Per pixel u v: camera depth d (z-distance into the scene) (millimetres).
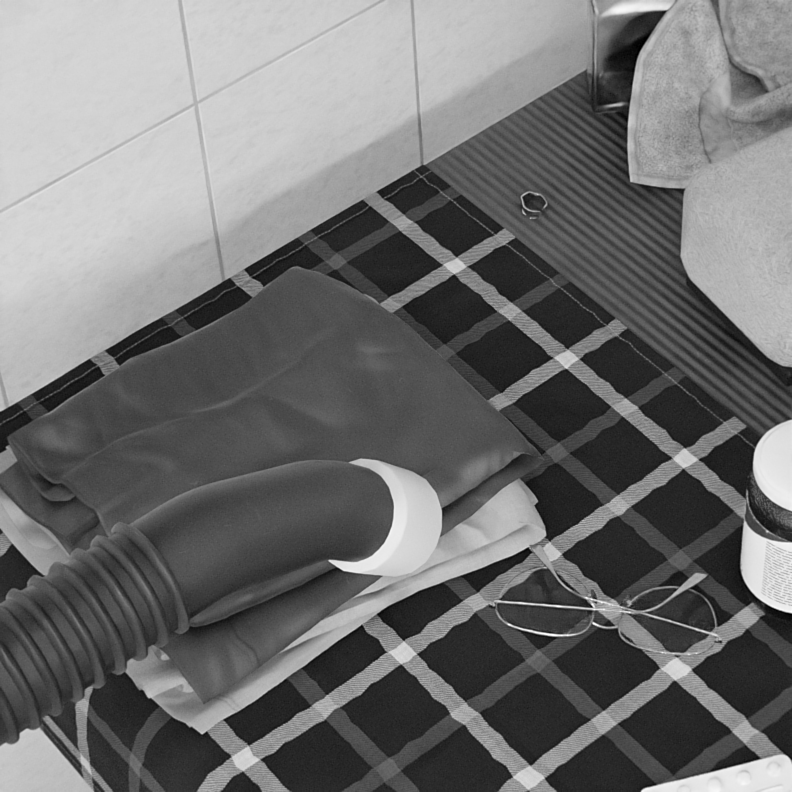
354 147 1833
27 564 1478
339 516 1199
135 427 1498
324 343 1534
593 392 1545
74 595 1124
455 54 1846
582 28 1933
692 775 1345
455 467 1452
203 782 1367
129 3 1590
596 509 1480
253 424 1496
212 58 1672
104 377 1510
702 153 1687
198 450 1474
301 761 1367
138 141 1673
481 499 1450
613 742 1363
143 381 1514
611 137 1712
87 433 1493
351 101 1798
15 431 1489
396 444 1489
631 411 1532
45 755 2044
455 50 1843
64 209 1665
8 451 1512
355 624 1425
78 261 1705
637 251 1632
